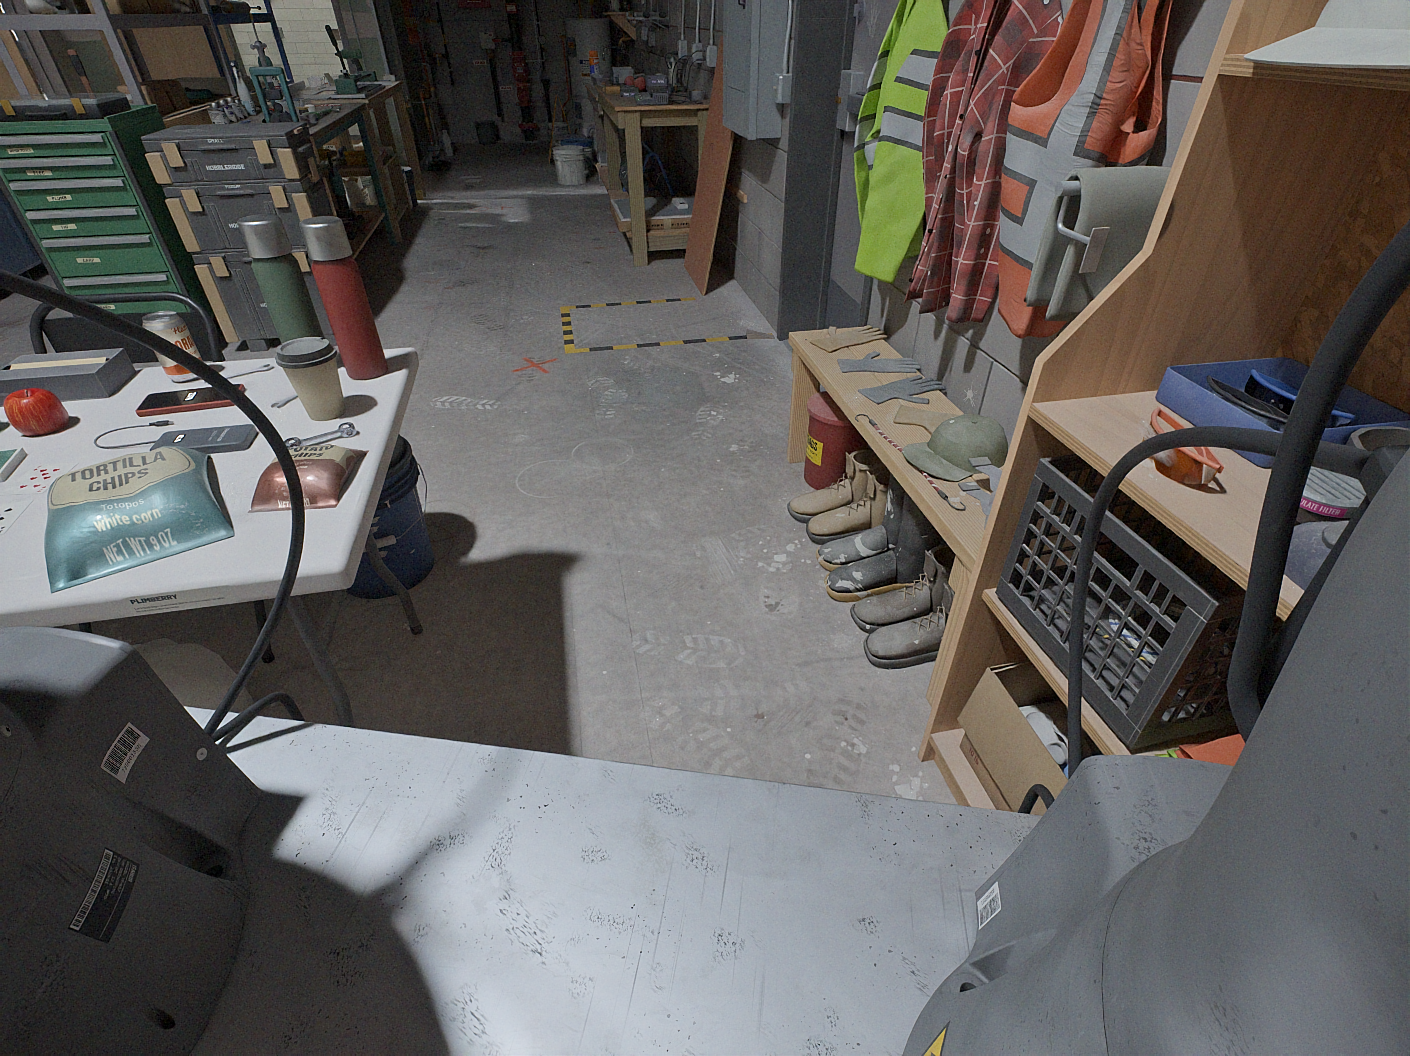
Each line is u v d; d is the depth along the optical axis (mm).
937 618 1711
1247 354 1026
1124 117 1169
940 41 1679
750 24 2821
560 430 2725
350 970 390
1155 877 190
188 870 389
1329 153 862
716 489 2387
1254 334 1006
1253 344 1017
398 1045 362
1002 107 1460
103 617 871
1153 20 1094
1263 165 853
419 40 7595
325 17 7756
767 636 1826
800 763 1518
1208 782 313
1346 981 100
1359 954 98
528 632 1839
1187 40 1121
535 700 1658
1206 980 138
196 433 1145
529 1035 366
